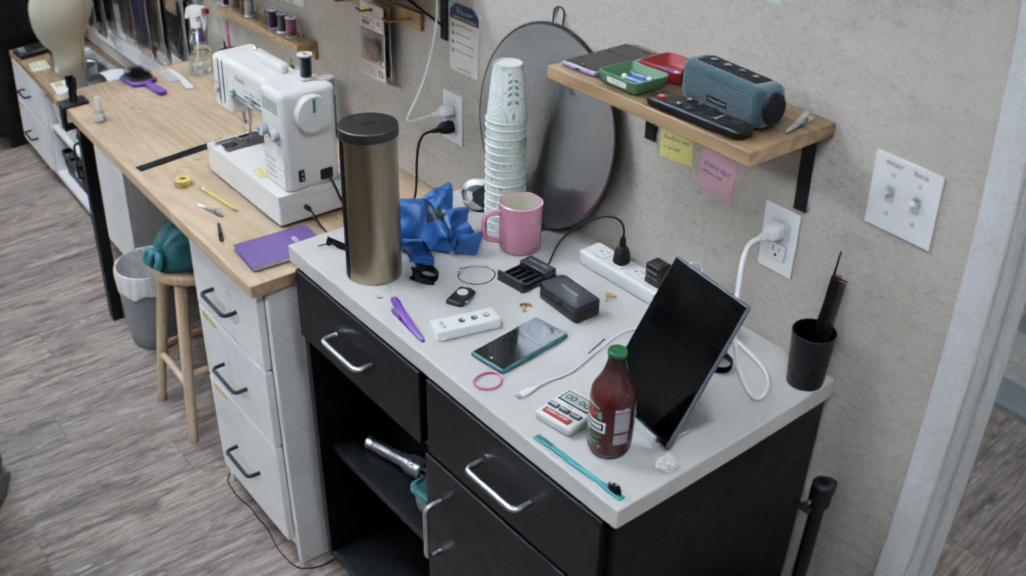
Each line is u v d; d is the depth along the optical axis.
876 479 1.617
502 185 1.980
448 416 1.670
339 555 2.380
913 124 1.371
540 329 1.731
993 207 1.291
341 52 2.602
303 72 2.180
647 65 1.612
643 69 1.601
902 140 1.395
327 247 1.982
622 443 1.444
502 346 1.688
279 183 2.247
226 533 2.564
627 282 1.842
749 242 1.584
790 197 1.597
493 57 2.062
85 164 3.099
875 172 1.444
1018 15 1.187
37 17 2.714
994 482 2.722
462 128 2.266
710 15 1.610
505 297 1.834
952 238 1.375
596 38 1.841
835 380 1.632
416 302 1.817
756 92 1.404
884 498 1.614
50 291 3.552
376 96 2.528
